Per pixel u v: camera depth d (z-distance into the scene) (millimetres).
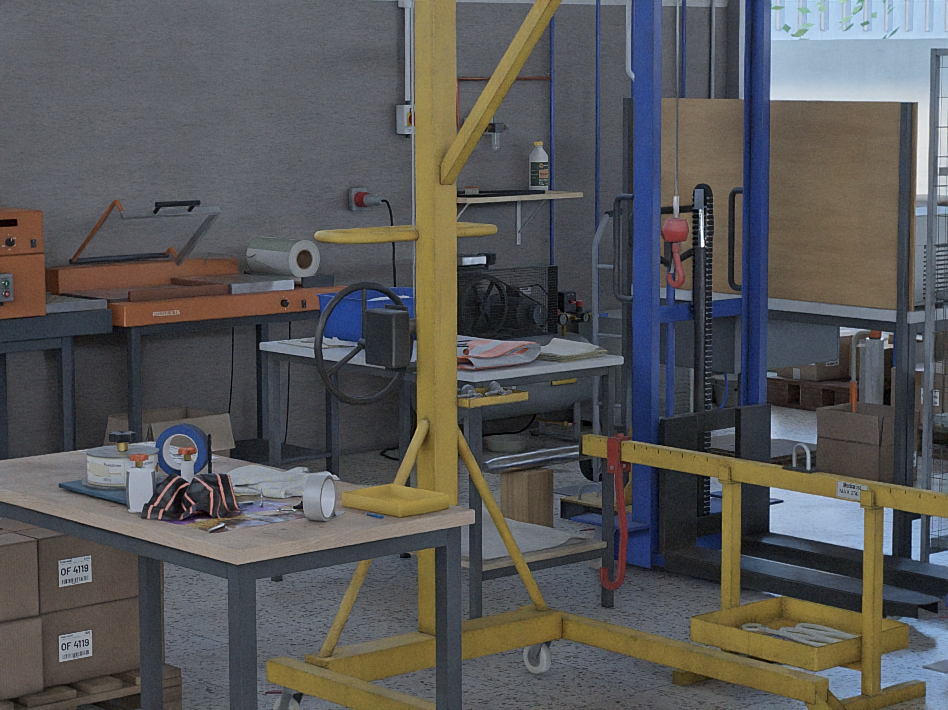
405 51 10609
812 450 8996
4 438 9241
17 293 8638
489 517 7872
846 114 8259
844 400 11748
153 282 9587
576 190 11431
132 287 9486
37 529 6192
